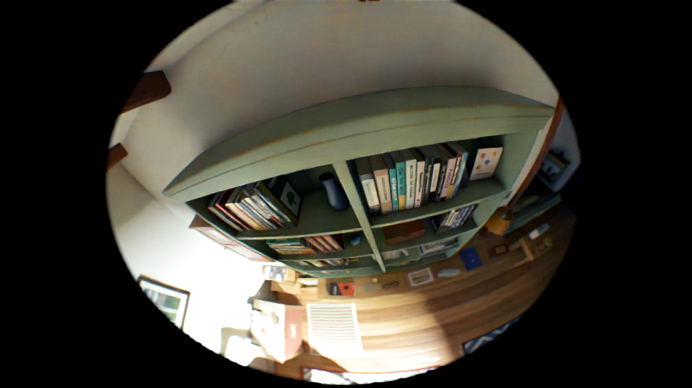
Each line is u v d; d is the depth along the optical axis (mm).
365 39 250
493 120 177
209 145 445
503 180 367
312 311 1360
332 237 572
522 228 1300
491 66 247
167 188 266
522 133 236
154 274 424
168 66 176
